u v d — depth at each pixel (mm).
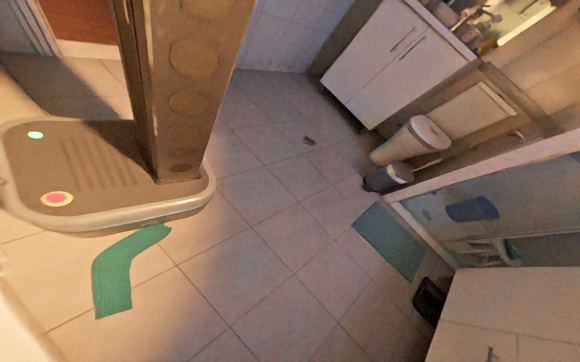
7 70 773
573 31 1109
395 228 1376
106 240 659
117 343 561
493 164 985
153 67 256
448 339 878
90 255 624
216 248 800
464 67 1203
